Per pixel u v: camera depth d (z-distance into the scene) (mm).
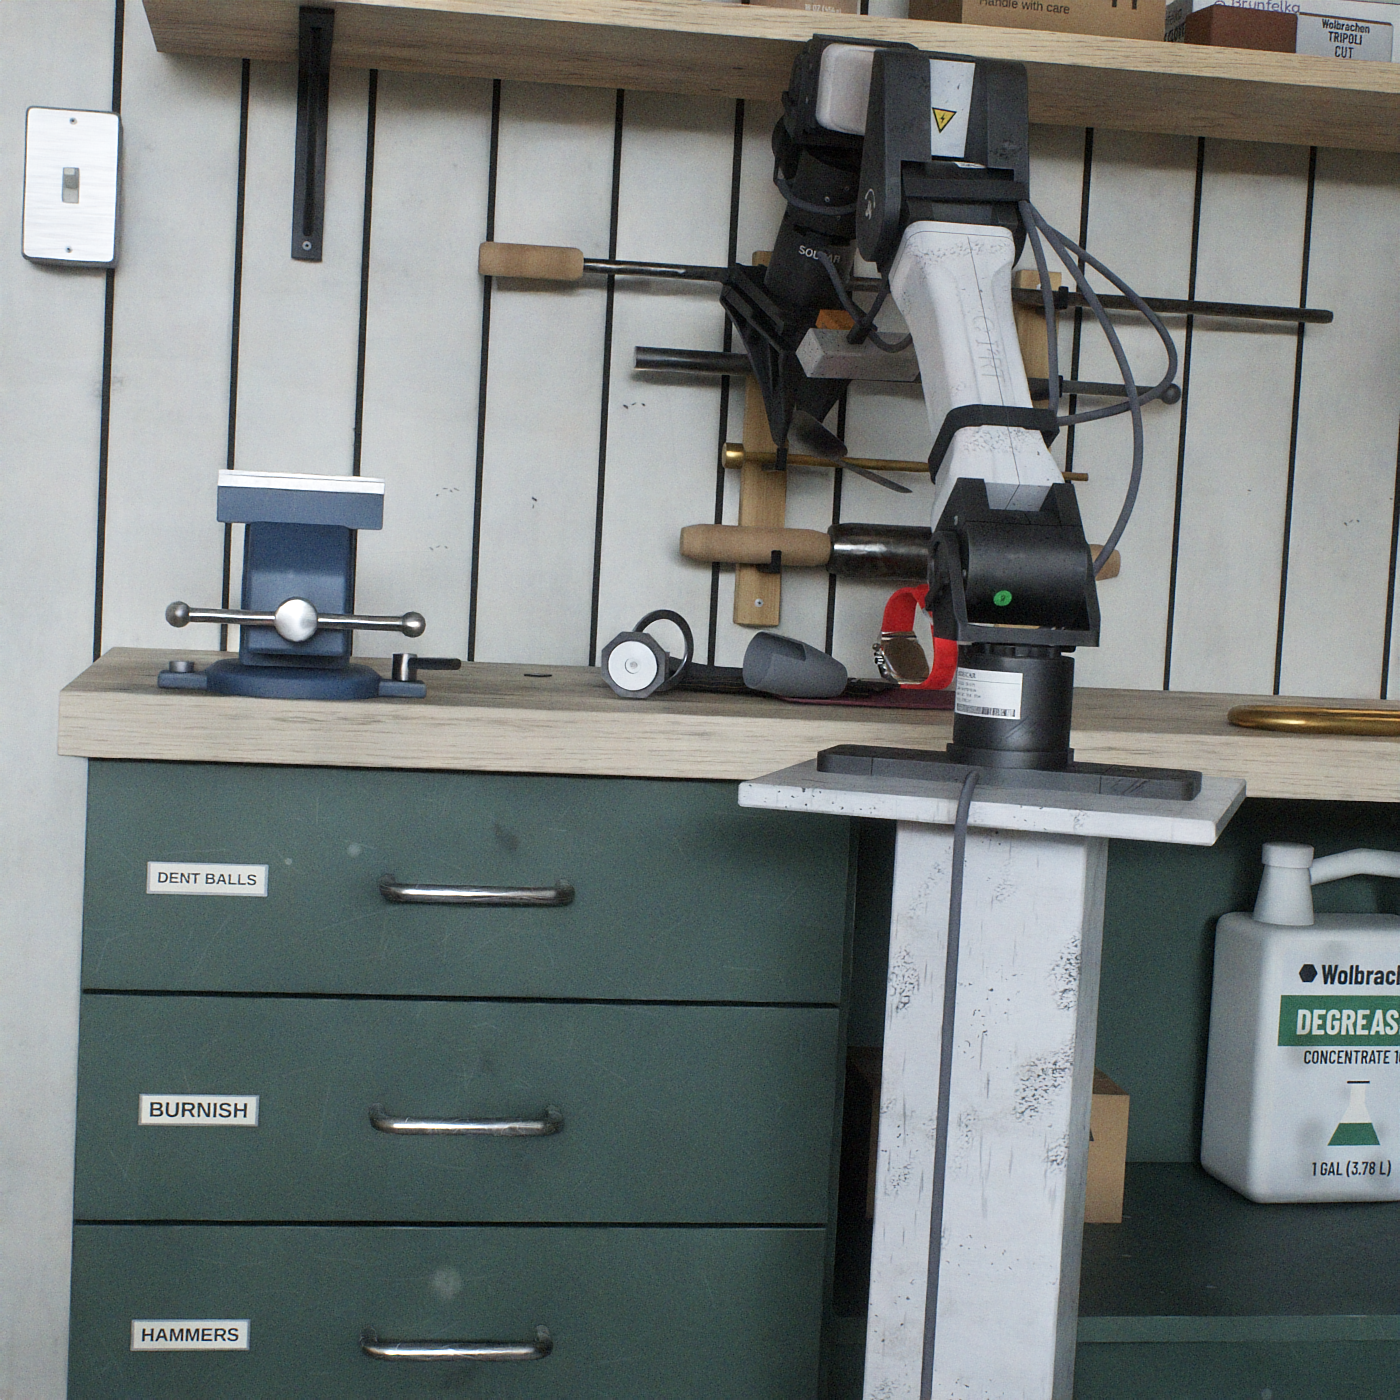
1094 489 2064
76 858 1950
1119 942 2073
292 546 1484
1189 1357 2114
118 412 1929
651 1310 1612
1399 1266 1822
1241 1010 1989
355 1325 1580
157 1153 1551
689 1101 1605
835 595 2036
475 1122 1542
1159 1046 2087
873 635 2043
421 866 1564
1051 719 1297
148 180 1919
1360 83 1786
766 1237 1621
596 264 1920
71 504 1928
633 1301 1609
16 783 1938
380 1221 1589
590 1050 1591
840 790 1232
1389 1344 2144
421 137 1950
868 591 2039
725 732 1559
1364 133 1970
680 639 2016
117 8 1906
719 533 1947
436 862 1565
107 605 1939
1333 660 2111
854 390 2024
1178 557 2082
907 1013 1297
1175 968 2083
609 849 1583
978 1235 1293
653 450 2000
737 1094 1610
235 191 1930
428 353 1965
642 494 2002
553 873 1578
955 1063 1291
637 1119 1600
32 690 1935
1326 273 2083
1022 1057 1281
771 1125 1615
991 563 1303
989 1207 1291
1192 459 2075
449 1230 1586
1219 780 1389
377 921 1562
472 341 1970
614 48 1778
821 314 1733
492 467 1980
